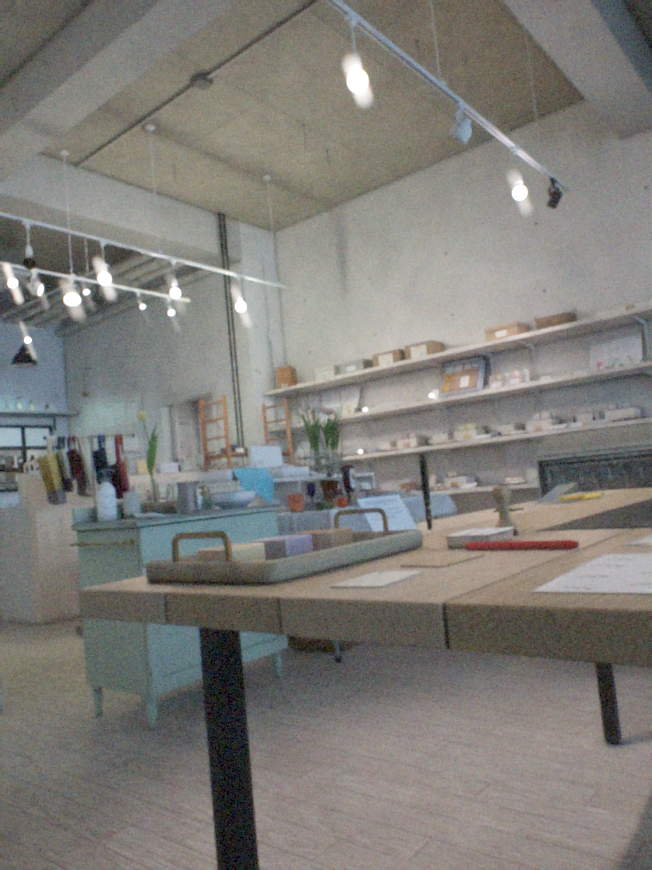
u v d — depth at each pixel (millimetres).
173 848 1631
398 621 531
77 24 4106
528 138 5915
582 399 5621
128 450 8699
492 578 597
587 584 522
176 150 5814
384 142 6014
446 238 6426
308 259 7517
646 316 5143
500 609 479
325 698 2680
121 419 8794
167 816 1800
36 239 7412
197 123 5428
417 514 4310
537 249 5864
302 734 2309
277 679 3016
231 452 6292
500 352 6080
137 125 5329
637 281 5350
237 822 859
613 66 4411
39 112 4488
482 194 6191
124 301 8579
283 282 7756
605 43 4160
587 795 1698
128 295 8725
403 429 6730
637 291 5350
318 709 2554
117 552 2599
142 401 8536
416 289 6635
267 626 623
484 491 6179
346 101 5316
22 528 5288
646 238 5308
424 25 4511
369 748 2132
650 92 4787
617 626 429
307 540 890
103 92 4338
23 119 4550
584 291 5611
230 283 7139
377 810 1724
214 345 7680
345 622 564
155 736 2427
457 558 748
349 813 1722
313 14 4306
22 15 4078
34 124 4621
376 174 6624
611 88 4670
